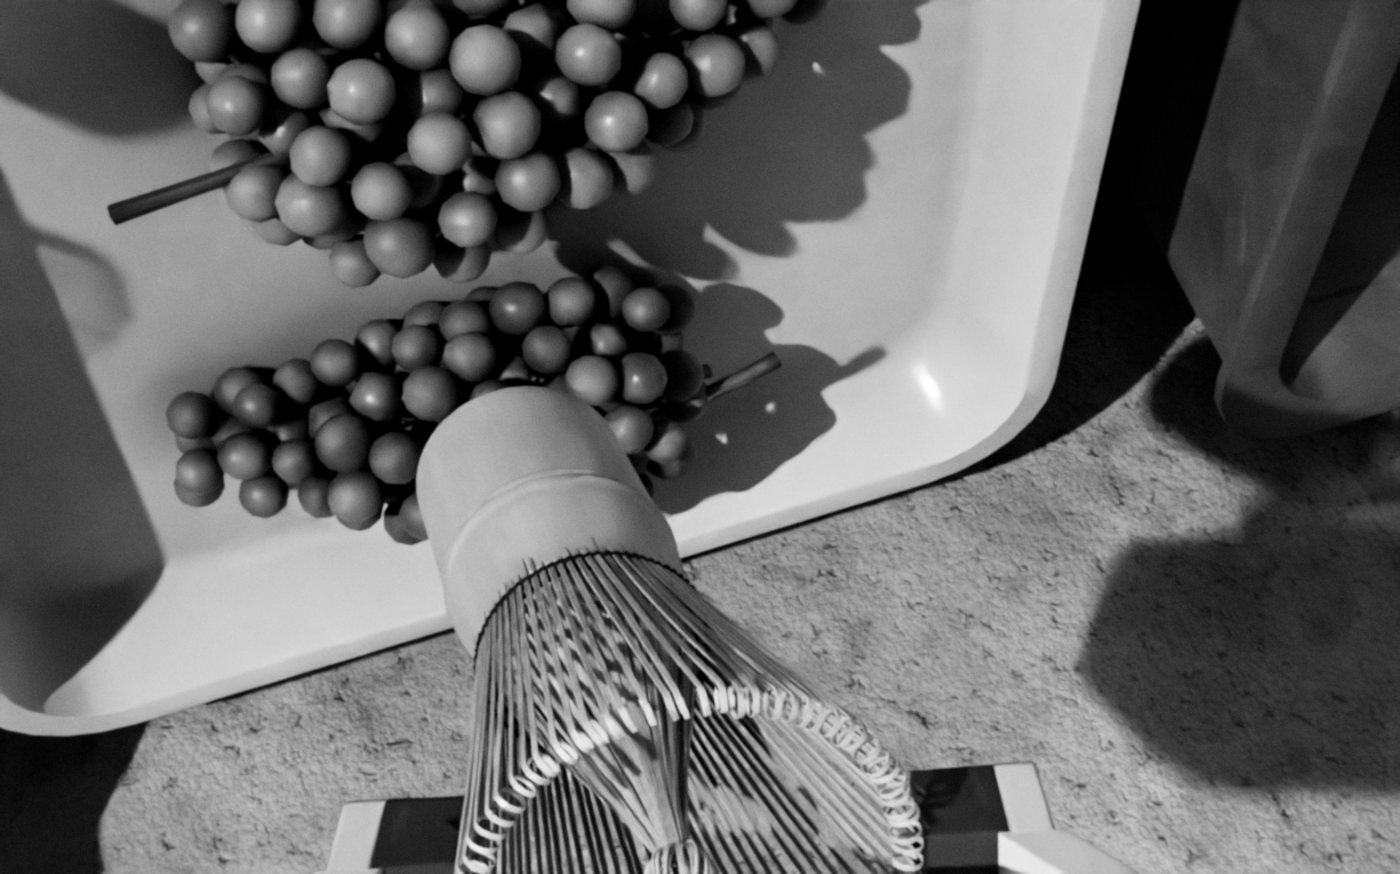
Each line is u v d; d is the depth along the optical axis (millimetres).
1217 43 585
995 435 638
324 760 640
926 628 666
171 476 578
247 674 604
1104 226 760
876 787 238
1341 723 647
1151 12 620
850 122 554
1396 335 659
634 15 455
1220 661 659
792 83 534
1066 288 586
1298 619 668
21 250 490
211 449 554
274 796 633
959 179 587
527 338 532
